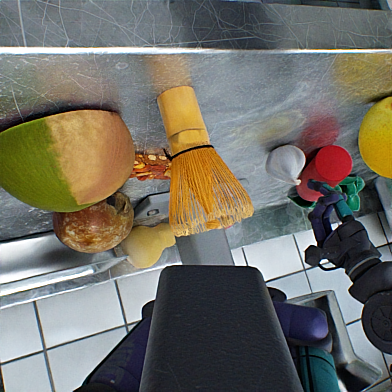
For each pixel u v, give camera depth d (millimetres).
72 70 269
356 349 1100
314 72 377
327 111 492
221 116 415
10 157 303
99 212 531
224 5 310
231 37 304
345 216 507
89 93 303
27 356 791
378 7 1419
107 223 538
